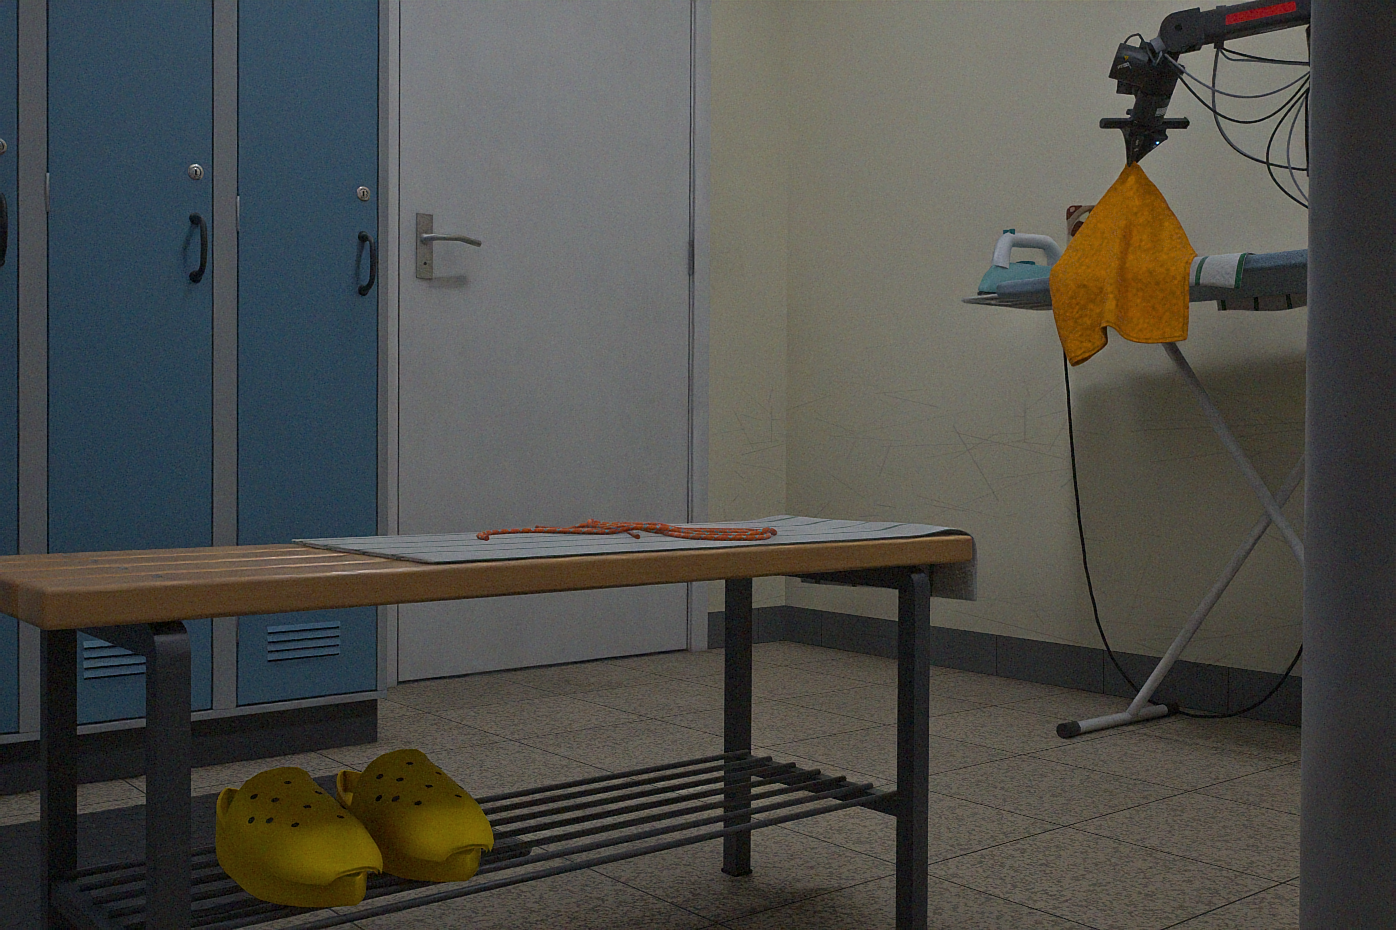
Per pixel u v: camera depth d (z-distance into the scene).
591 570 1.252
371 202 2.487
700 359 3.672
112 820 1.967
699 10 3.653
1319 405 0.123
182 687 1.018
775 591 3.875
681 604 3.664
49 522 2.153
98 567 1.122
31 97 2.127
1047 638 3.203
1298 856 1.867
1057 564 3.180
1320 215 0.123
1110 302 2.424
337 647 2.459
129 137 2.220
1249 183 2.811
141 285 2.235
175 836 1.016
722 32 3.720
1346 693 0.121
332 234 2.441
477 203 3.255
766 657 3.585
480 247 3.262
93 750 2.228
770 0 3.828
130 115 2.220
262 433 2.366
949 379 3.427
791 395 3.872
